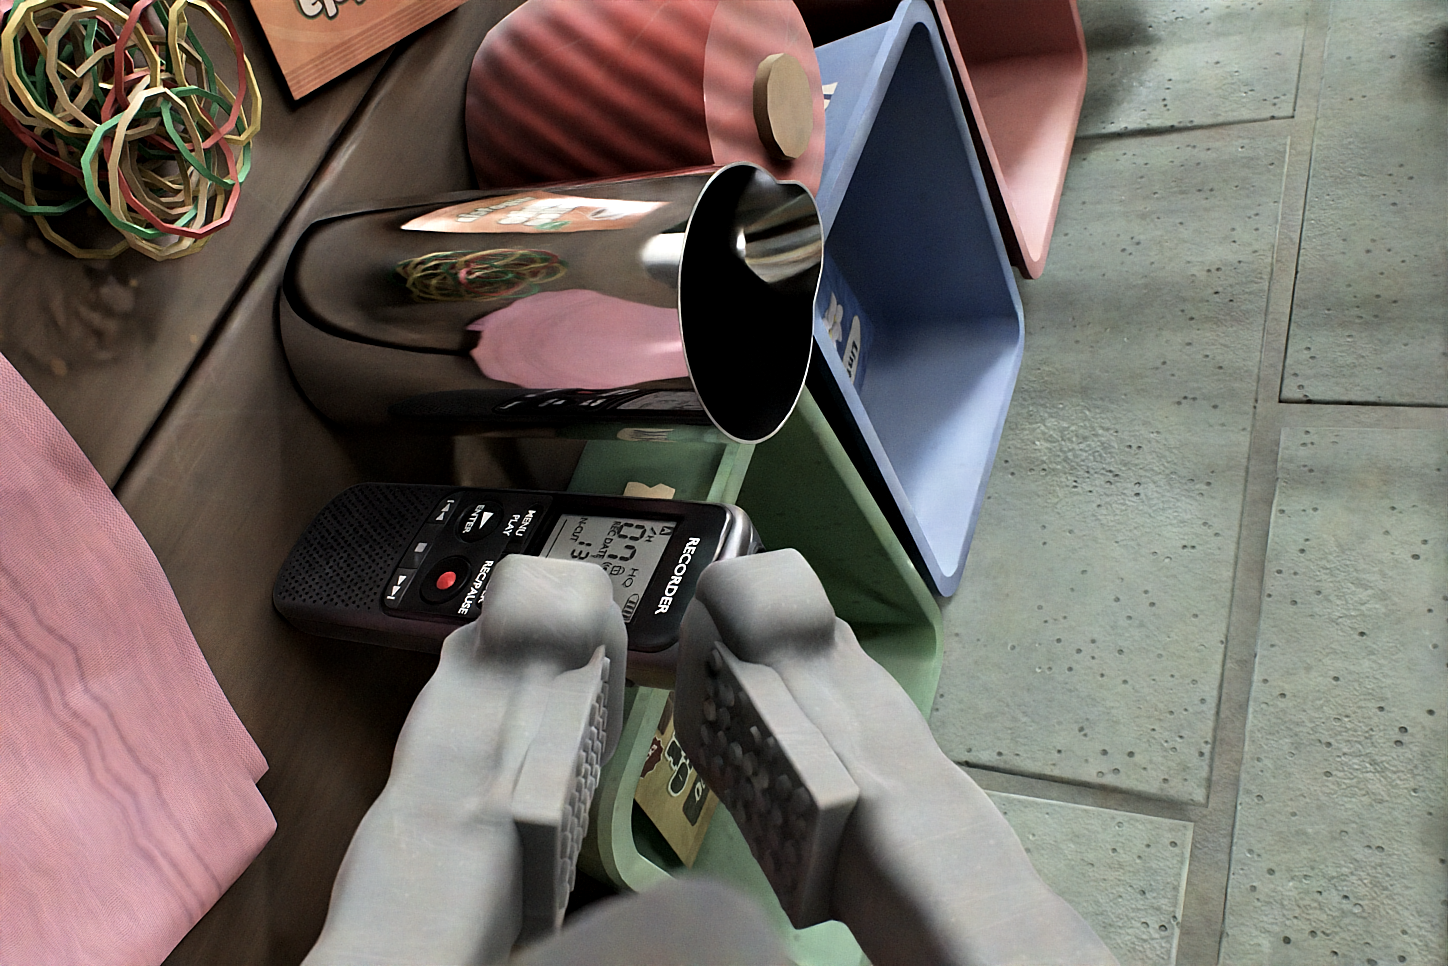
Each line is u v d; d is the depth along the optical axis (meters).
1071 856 0.458
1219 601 0.491
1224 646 0.481
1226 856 0.439
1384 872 0.414
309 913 0.294
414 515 0.273
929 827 0.136
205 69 0.249
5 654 0.224
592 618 0.153
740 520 0.236
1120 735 0.476
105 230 0.242
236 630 0.273
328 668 0.296
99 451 0.243
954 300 0.539
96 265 0.241
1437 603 0.456
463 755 0.140
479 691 0.149
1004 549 0.544
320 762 0.295
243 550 0.274
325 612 0.264
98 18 0.224
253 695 0.277
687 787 0.412
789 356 0.272
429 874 0.125
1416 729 0.435
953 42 0.456
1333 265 0.557
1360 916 0.410
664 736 0.393
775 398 0.268
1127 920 0.438
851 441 0.415
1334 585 0.475
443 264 0.253
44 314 0.232
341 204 0.294
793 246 0.274
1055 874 0.457
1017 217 0.578
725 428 0.264
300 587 0.272
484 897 0.125
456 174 0.327
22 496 0.222
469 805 0.133
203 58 0.248
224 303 0.267
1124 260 0.609
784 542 0.430
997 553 0.544
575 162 0.305
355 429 0.294
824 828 0.138
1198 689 0.474
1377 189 0.571
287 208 0.280
